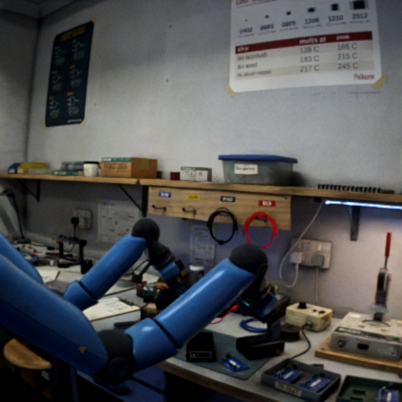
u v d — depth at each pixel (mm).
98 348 581
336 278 1279
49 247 2160
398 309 1150
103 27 1938
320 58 1277
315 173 1314
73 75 2091
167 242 1710
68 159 2122
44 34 2300
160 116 1711
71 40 2110
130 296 1408
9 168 2205
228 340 1047
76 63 2075
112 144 1899
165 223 1712
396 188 1151
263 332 1117
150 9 1736
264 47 1402
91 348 574
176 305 689
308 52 1302
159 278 1539
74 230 2052
